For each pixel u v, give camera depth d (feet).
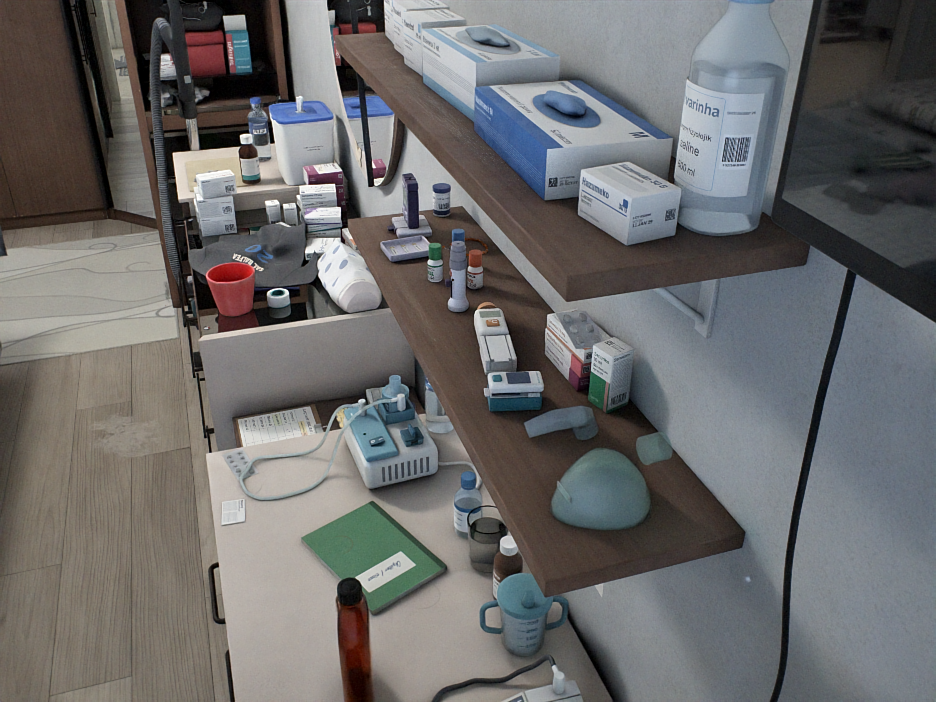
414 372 7.079
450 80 3.343
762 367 2.591
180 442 9.934
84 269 13.752
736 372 2.726
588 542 2.761
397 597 4.477
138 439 9.974
